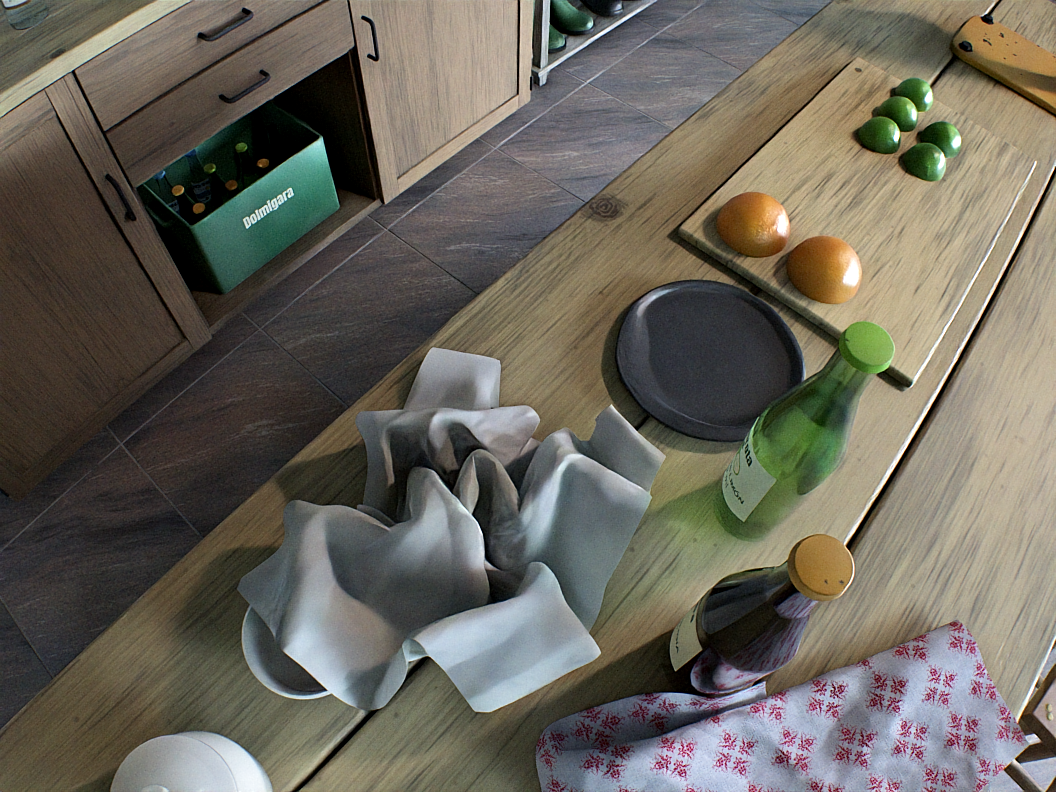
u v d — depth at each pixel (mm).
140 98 1212
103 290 1409
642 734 474
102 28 1069
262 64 1380
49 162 1148
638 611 520
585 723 478
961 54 879
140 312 1525
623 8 2459
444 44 1767
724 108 804
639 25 2568
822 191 723
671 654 467
